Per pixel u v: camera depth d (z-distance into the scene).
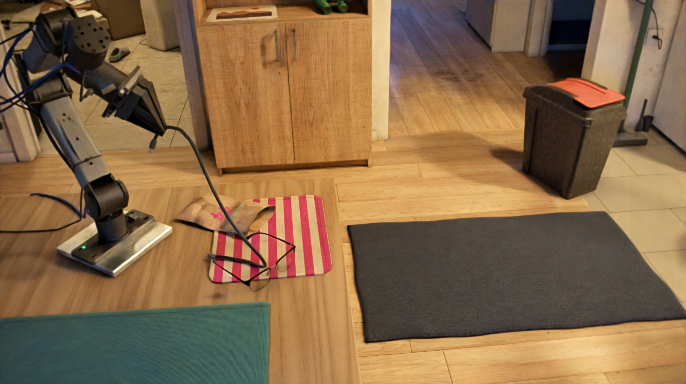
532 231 2.550
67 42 0.978
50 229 1.349
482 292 2.231
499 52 4.554
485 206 2.738
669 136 3.204
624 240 2.476
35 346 1.039
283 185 1.504
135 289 1.175
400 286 2.271
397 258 2.417
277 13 2.705
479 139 3.313
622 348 1.980
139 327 1.078
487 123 3.485
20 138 3.125
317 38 2.656
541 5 4.253
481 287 2.255
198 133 3.203
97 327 1.079
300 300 1.140
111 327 1.079
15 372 0.988
